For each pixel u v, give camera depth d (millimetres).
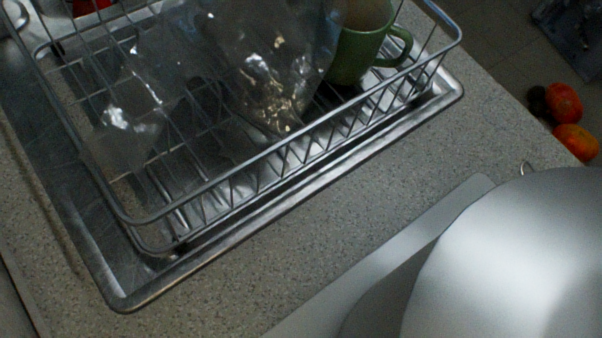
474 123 535
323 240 443
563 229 224
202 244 424
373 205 468
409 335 198
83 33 523
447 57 580
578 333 194
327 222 452
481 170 505
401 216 466
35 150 445
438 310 203
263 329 397
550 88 1660
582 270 209
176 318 392
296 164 483
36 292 387
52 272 397
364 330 285
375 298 308
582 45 1733
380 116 499
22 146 448
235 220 439
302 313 402
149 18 554
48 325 376
